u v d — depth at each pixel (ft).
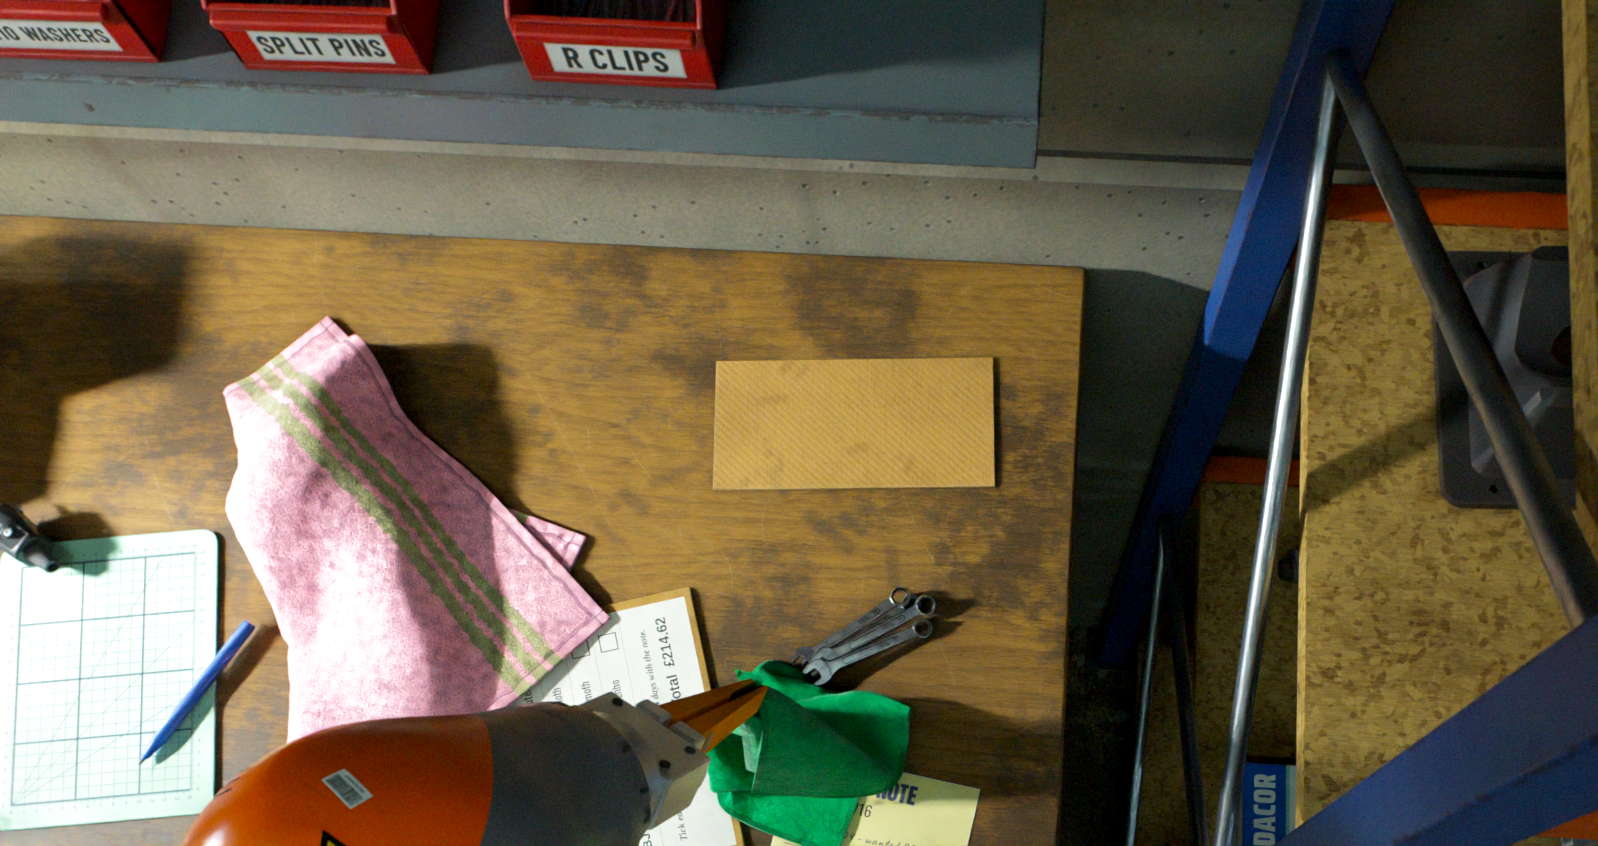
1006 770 3.206
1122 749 6.253
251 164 3.327
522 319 3.452
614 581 3.310
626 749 2.024
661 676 3.249
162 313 3.467
